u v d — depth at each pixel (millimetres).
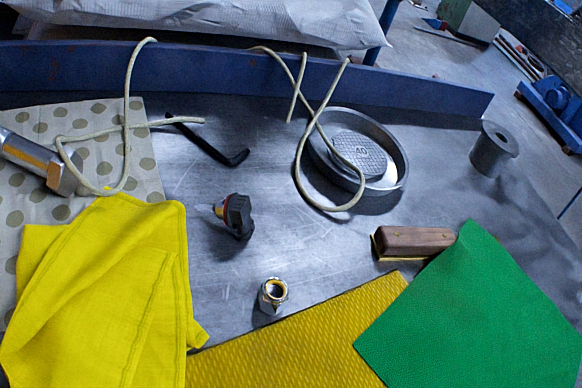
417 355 342
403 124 629
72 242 293
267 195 425
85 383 236
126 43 431
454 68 3610
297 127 527
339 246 409
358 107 617
